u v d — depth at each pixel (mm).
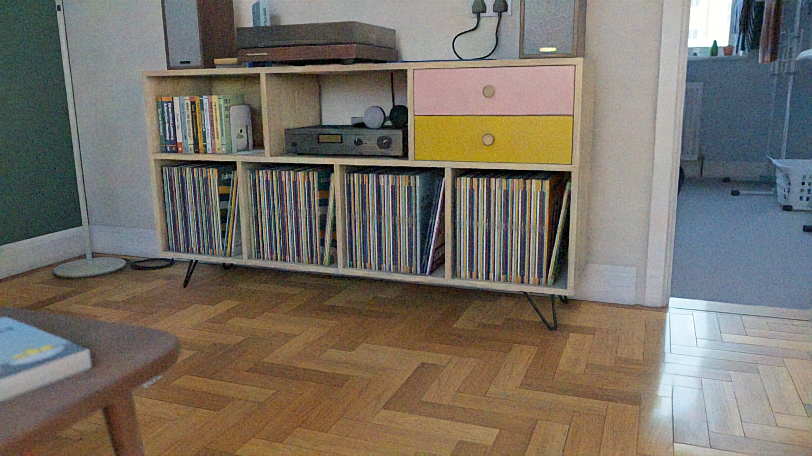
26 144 2716
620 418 1453
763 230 3282
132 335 841
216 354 1841
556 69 1780
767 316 2069
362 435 1399
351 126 2291
